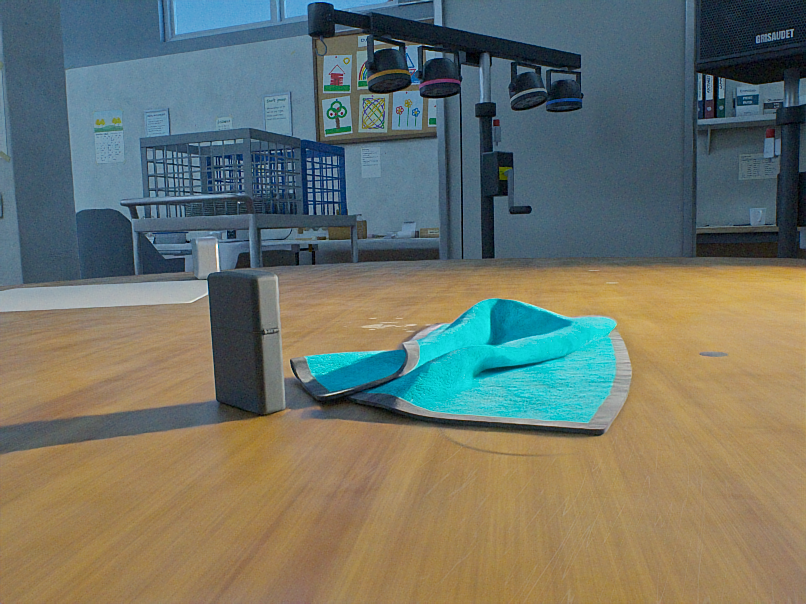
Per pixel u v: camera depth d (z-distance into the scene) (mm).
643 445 226
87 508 193
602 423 244
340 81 4988
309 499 193
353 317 563
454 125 2892
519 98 2358
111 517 186
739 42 1692
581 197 2740
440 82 2101
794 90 1761
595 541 161
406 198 4916
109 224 2674
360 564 155
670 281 746
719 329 437
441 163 2901
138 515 187
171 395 322
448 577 148
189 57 5435
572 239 2770
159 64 5542
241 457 231
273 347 280
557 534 165
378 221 5011
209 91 5403
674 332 433
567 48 2700
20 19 2256
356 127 4982
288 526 176
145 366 394
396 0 4851
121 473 220
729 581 142
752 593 137
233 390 291
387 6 4842
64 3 5817
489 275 921
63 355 441
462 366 301
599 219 2725
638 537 162
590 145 2708
